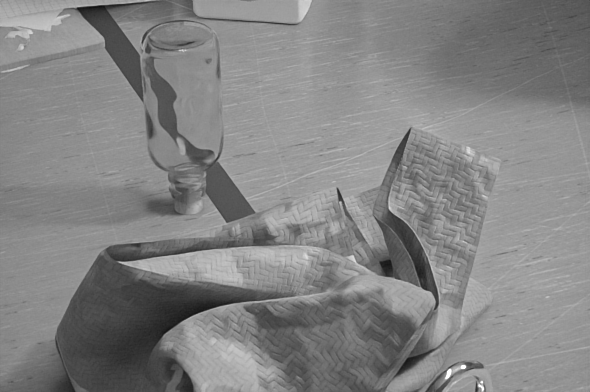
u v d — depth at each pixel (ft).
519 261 2.612
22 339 2.447
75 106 3.098
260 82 3.174
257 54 3.282
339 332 2.026
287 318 2.041
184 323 2.069
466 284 2.353
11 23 3.390
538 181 2.830
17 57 3.246
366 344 2.013
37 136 2.997
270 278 2.178
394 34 3.354
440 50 3.286
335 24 3.400
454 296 2.347
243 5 3.396
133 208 2.771
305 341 2.041
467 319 2.400
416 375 2.281
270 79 3.184
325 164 2.892
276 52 3.289
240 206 2.770
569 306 2.501
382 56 3.266
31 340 2.444
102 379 2.215
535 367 2.369
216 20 3.426
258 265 2.170
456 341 2.427
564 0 3.489
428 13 3.441
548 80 3.164
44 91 3.154
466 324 2.395
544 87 3.138
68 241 2.683
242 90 3.145
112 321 2.136
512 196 2.787
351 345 2.022
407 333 1.994
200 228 2.712
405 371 2.279
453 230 2.351
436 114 3.049
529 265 2.601
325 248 2.300
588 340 2.424
